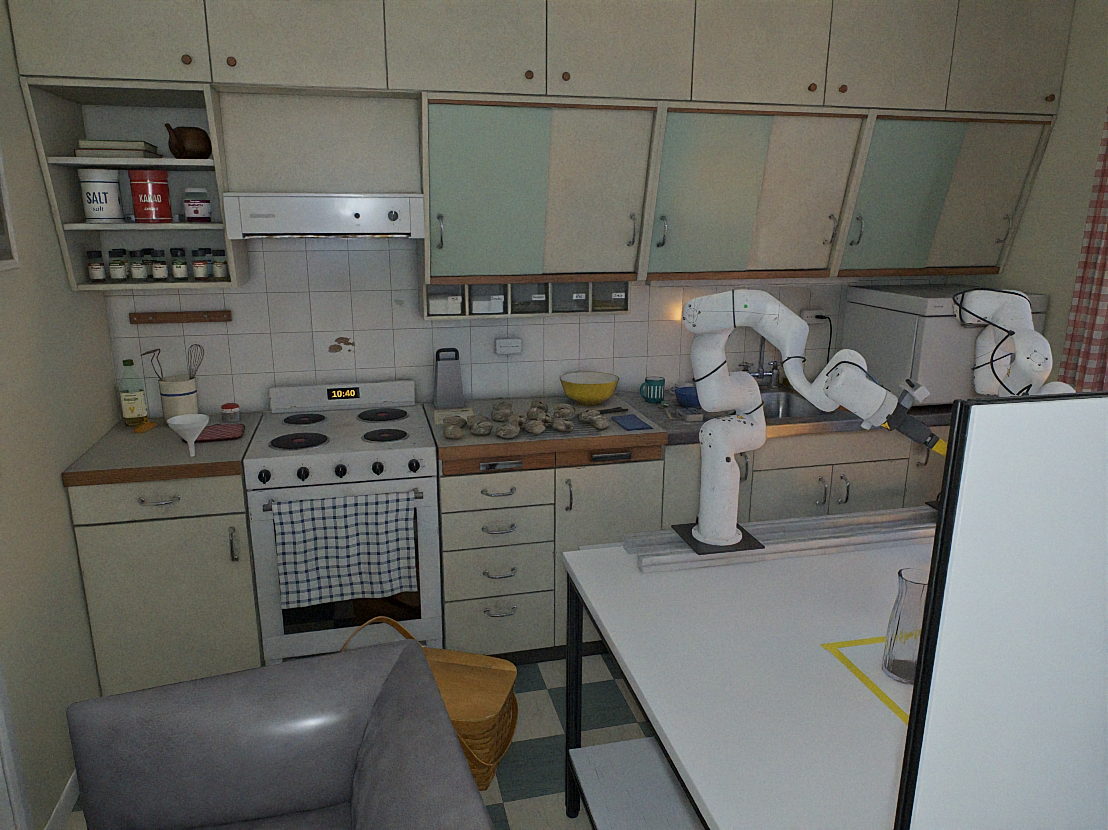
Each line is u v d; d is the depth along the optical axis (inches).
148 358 110.66
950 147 114.32
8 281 78.91
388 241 114.49
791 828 43.61
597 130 101.79
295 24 88.83
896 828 28.02
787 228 115.12
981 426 23.37
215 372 113.30
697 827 72.39
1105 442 24.62
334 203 94.01
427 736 55.57
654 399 122.34
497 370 123.36
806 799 45.76
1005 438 23.68
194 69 87.56
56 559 86.66
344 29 90.14
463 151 98.62
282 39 88.89
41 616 81.96
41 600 82.19
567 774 84.02
